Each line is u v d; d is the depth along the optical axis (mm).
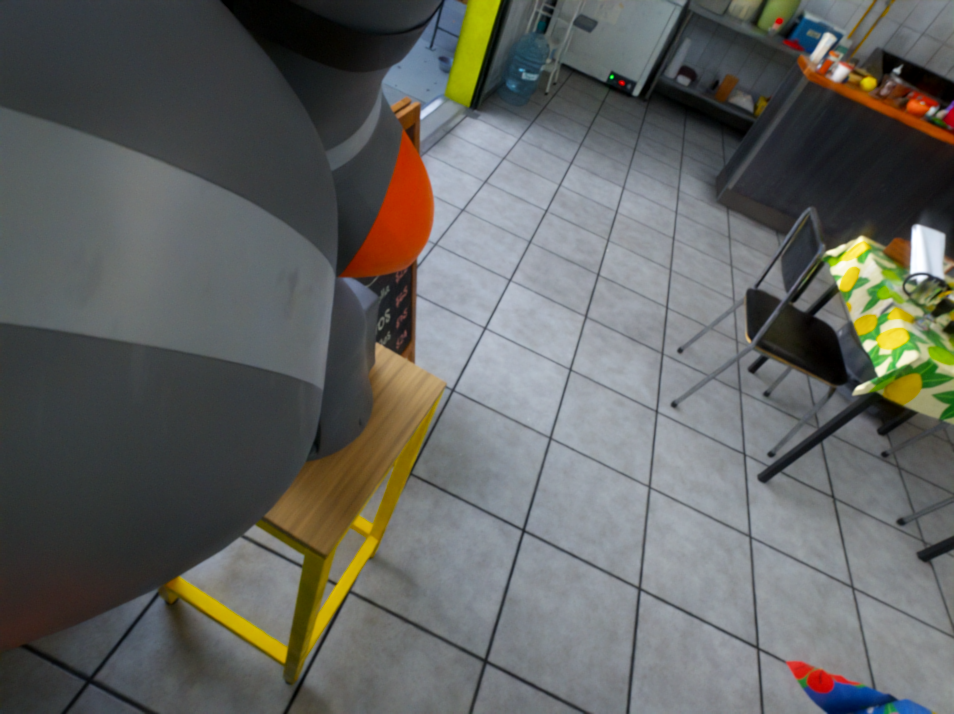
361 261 540
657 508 1867
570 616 1513
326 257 138
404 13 232
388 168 450
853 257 2097
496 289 2440
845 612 1809
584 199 3340
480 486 1712
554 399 2076
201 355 99
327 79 273
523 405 2005
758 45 5059
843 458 2368
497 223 2833
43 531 84
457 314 2242
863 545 2045
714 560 1791
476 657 1367
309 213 127
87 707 1084
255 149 112
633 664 1475
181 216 96
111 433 87
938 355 1603
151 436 91
